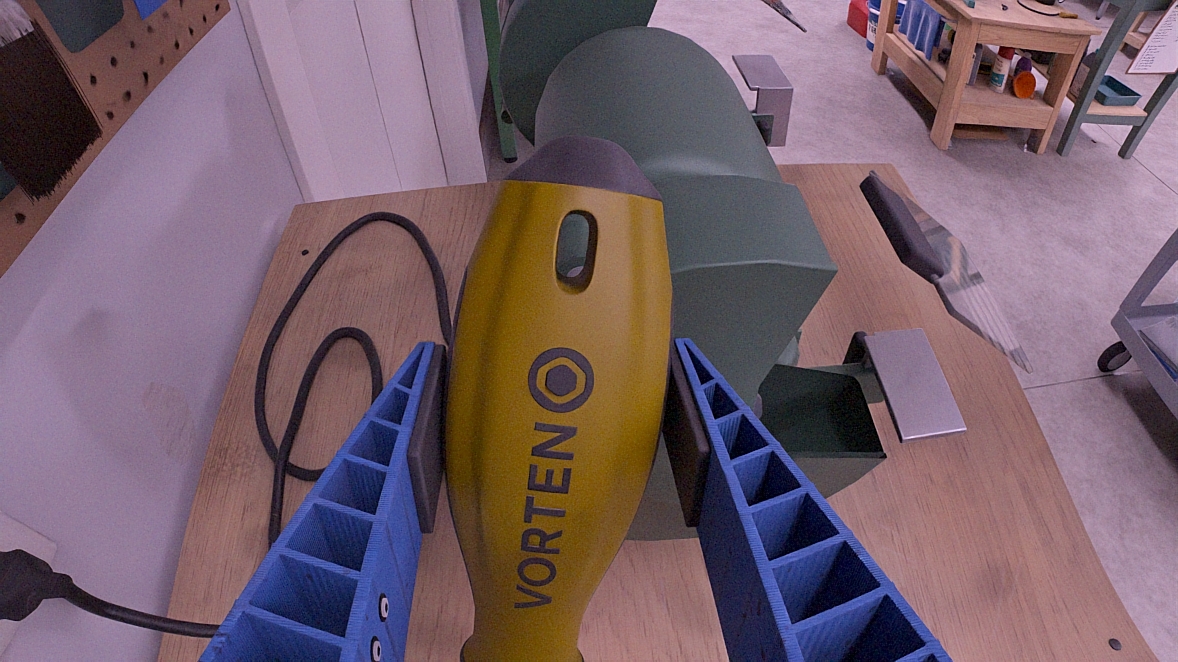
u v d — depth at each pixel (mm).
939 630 317
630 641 334
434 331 496
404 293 526
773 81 444
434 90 1786
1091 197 2017
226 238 517
